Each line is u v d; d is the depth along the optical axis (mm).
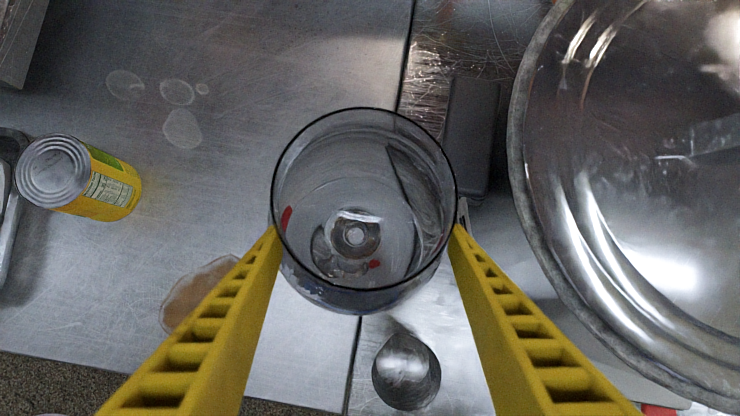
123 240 548
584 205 269
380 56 578
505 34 580
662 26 280
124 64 584
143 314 533
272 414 1272
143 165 562
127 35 590
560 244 268
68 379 1298
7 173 533
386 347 519
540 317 112
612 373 416
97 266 543
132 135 568
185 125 569
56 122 573
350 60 578
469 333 522
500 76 571
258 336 135
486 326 121
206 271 540
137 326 531
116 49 587
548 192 273
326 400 514
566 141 276
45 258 546
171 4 596
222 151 563
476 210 393
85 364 526
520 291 124
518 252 310
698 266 256
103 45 589
